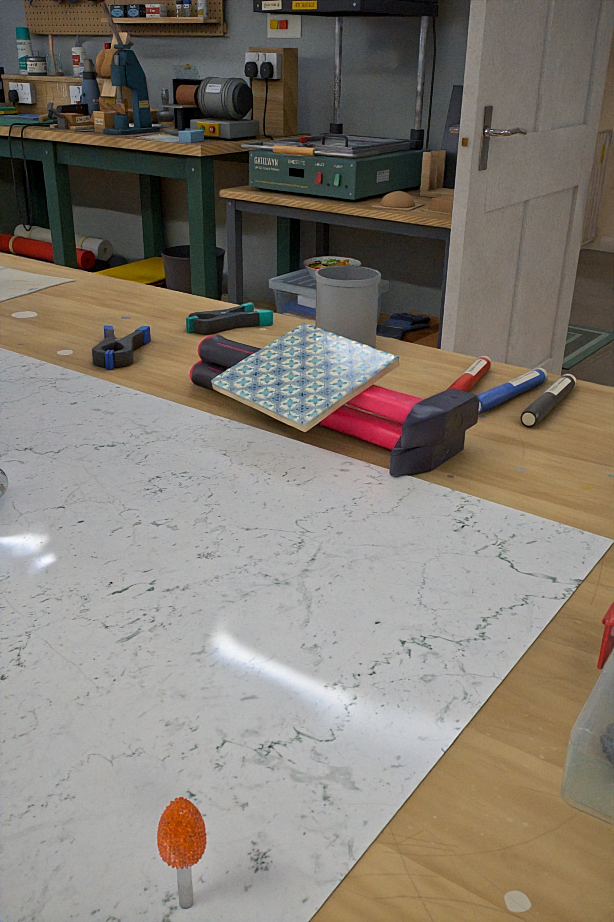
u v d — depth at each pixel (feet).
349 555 2.101
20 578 1.989
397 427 2.617
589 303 15.095
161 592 1.946
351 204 8.908
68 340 3.605
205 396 3.051
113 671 1.698
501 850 1.335
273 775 1.462
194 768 1.473
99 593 1.939
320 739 1.540
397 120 10.384
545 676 1.709
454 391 2.578
